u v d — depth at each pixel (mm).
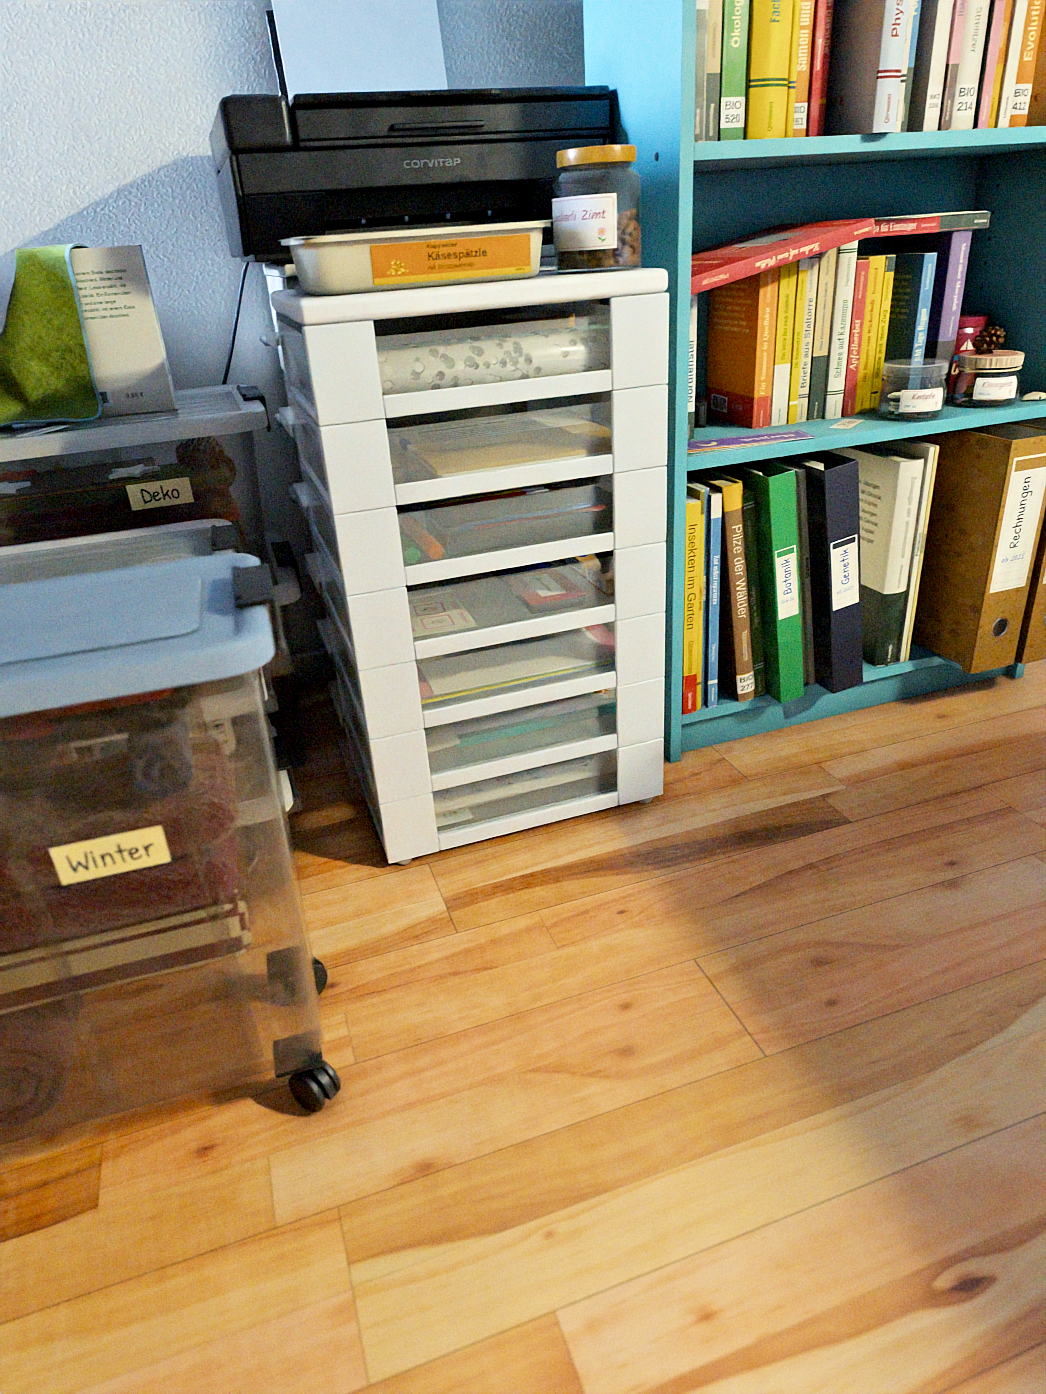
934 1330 588
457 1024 843
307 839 1123
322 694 1486
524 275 845
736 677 1204
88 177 1155
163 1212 695
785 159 1003
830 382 1168
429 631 984
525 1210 678
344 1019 857
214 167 1154
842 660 1203
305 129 919
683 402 1016
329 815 1168
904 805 1106
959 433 1182
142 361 1087
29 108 1109
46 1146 754
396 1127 749
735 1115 738
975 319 1238
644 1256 642
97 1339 616
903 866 1004
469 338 918
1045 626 1248
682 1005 846
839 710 1312
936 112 981
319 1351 600
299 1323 617
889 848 1033
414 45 1175
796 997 846
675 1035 815
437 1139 736
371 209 1016
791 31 905
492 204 1054
